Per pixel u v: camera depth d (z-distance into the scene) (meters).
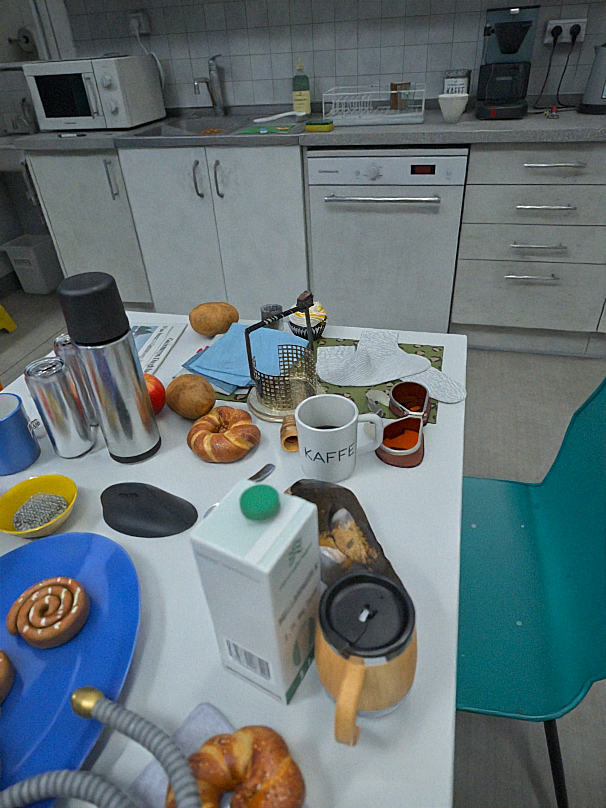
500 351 2.380
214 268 2.434
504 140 1.834
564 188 1.904
